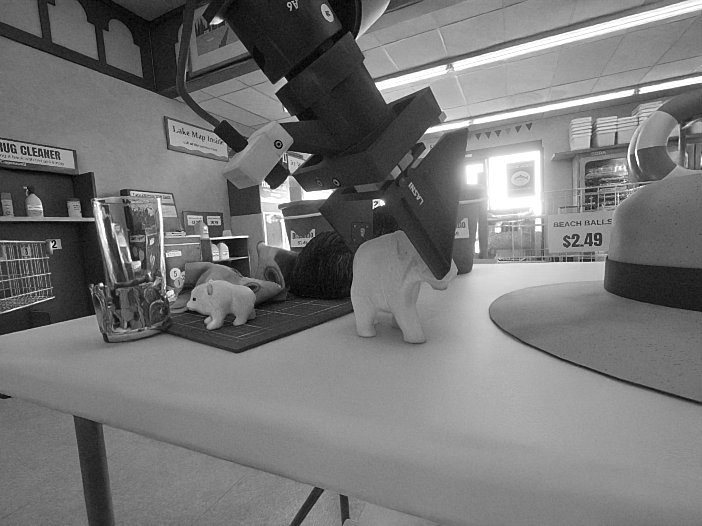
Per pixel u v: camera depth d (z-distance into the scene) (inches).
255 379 8.39
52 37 135.39
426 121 8.45
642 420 5.68
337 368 8.74
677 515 4.19
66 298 136.81
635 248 10.36
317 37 7.51
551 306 11.89
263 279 17.93
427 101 8.41
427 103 8.41
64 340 13.33
